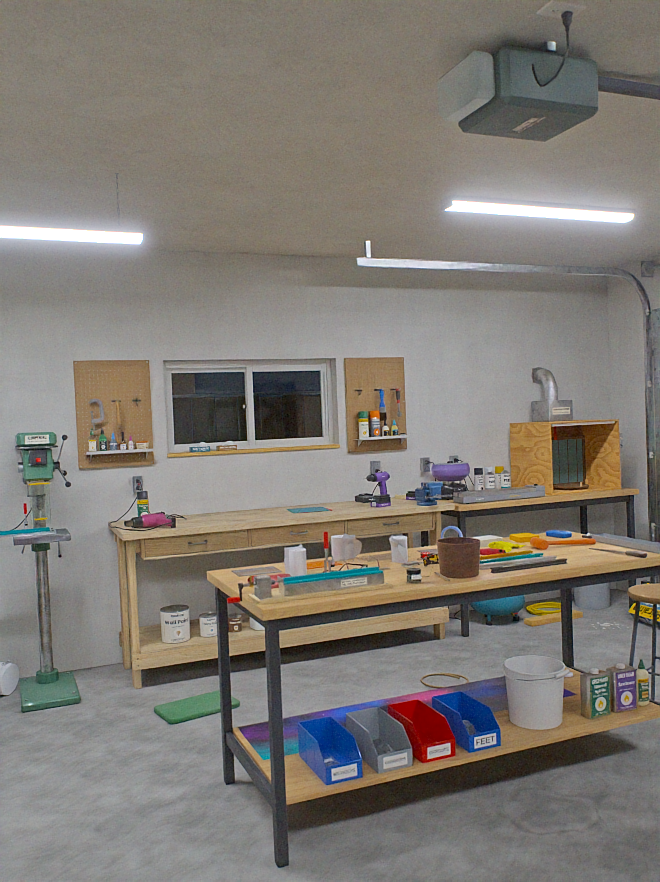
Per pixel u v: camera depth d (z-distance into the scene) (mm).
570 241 5320
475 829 2856
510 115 2444
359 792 3171
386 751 2960
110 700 4342
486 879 2550
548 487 5645
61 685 4488
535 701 3161
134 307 5017
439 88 2496
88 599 4939
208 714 4059
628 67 2604
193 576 5185
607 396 6443
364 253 5444
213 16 2168
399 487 5743
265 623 2653
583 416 6355
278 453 5393
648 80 2715
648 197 4261
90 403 4926
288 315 5405
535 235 5091
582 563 3144
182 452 5229
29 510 4801
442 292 5853
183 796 3197
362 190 3910
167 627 4613
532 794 3098
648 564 3210
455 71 2406
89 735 3864
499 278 6038
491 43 2394
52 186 3643
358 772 2811
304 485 5467
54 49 2321
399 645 5153
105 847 2835
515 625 5517
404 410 5721
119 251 4978
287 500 5422
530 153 3444
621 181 3934
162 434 5096
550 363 6227
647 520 6146
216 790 3237
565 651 3935
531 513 6180
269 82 2608
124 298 4993
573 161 3581
